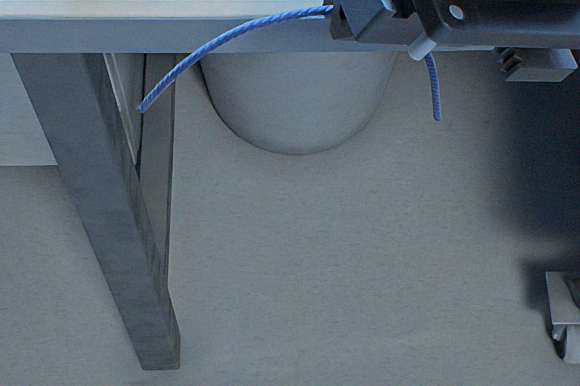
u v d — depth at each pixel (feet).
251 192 4.098
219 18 1.534
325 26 1.551
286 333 3.855
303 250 3.994
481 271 3.961
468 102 4.272
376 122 4.232
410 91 4.294
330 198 4.088
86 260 3.976
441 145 4.188
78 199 2.471
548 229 4.035
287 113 3.788
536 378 3.790
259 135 4.042
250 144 4.188
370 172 4.136
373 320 3.877
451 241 4.012
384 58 3.663
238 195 4.092
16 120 3.611
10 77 3.364
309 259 3.979
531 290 3.930
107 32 1.561
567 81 4.314
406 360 3.814
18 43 1.586
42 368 3.800
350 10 1.040
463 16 0.957
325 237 4.017
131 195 2.531
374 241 4.011
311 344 3.837
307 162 4.154
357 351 3.827
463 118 4.241
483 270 3.963
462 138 4.202
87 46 1.594
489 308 3.899
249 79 3.610
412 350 3.830
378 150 4.178
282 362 3.809
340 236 4.019
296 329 3.861
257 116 3.879
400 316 3.884
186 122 4.230
